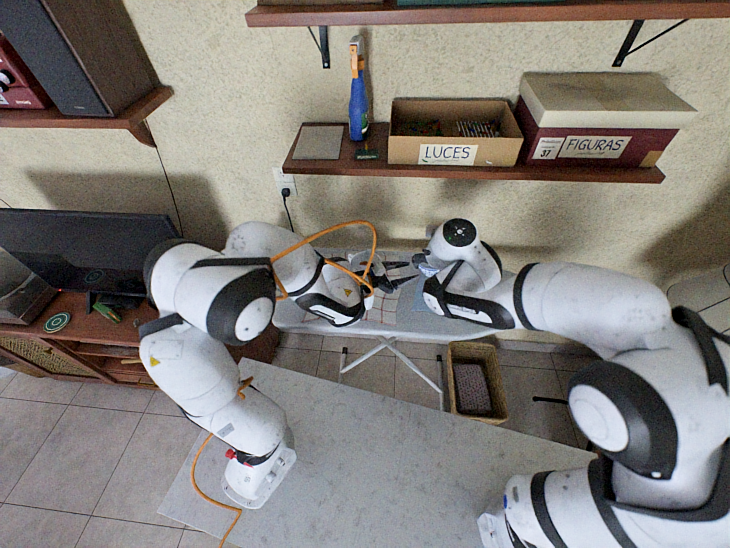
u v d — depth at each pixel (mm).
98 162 1146
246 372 1078
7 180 1260
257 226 505
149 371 451
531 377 1739
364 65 821
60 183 1242
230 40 810
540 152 723
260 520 818
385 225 1230
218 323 411
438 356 1810
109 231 1007
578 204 1068
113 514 1415
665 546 363
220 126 991
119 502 1443
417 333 975
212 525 815
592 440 357
